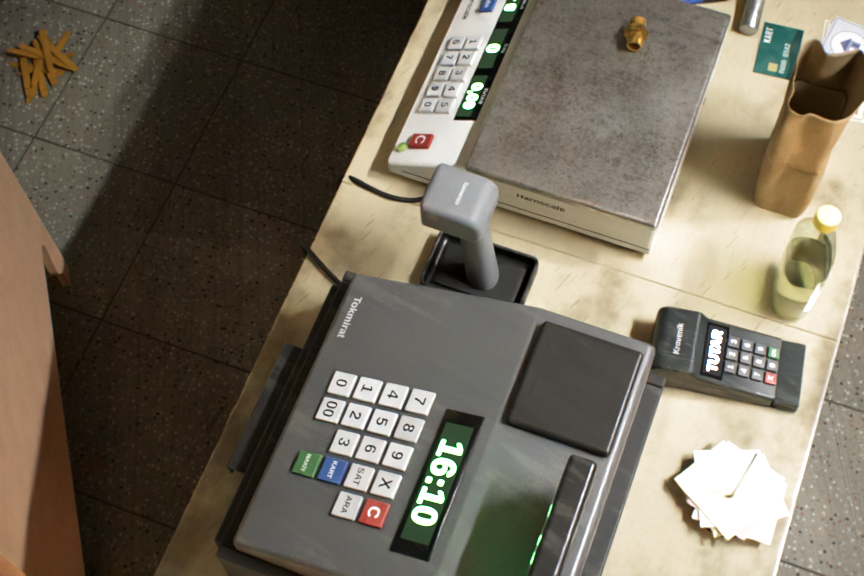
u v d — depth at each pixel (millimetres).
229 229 2752
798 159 1585
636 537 1517
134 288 2696
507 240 1688
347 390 1440
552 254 1678
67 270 2697
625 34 1677
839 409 2556
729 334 1585
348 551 1343
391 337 1463
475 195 1494
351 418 1420
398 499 1357
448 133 1679
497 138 1631
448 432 1377
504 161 1617
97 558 2454
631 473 1447
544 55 1684
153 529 2476
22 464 1974
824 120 1502
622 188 1597
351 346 1473
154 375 2612
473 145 1651
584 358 1386
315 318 1645
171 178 2808
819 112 1665
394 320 1474
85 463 2535
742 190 1714
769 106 1769
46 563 1980
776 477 1524
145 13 2998
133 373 2614
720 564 1502
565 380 1375
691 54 1681
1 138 2859
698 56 1679
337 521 1365
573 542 1313
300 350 1548
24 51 2924
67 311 2676
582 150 1621
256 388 1605
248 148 2837
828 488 2488
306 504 1386
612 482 1443
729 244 1680
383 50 2942
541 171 1609
